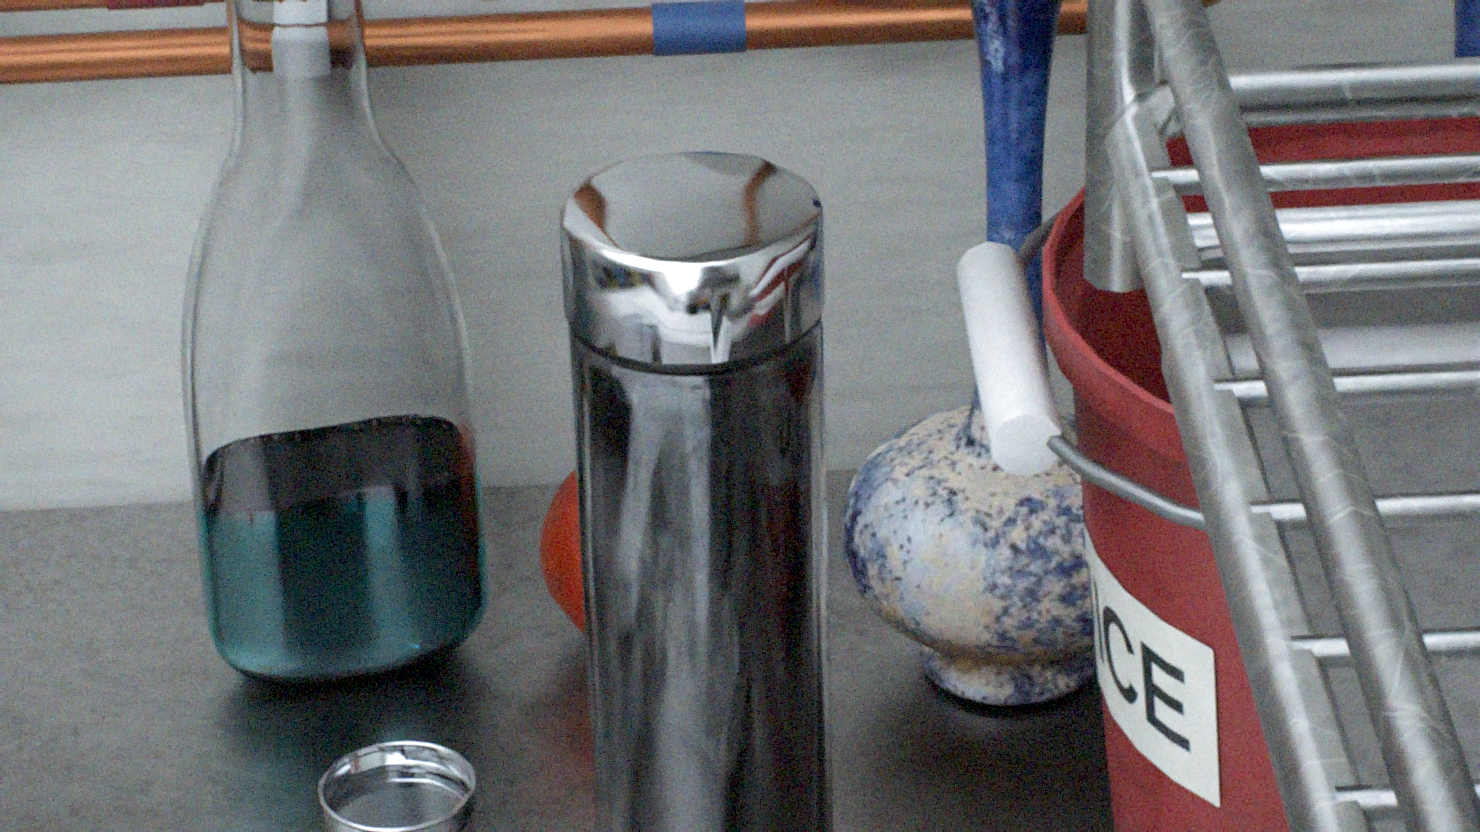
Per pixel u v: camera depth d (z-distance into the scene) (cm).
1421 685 38.2
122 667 130.5
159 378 138.3
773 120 134.7
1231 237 46.1
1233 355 58.4
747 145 135.1
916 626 124.1
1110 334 110.9
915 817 122.4
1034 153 120.5
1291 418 42.7
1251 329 44.7
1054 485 123.8
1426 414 57.1
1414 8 133.9
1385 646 38.8
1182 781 106.8
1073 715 126.7
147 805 124.1
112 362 137.9
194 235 135.8
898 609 124.2
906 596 123.8
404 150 134.7
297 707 128.3
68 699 129.1
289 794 124.3
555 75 133.6
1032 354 104.6
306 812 123.5
